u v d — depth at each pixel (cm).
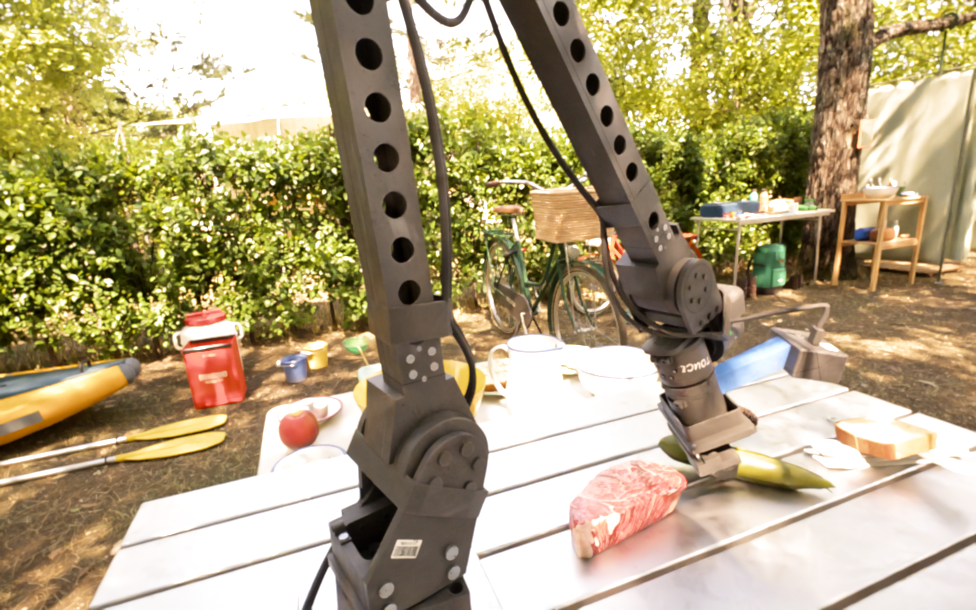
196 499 57.5
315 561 46.5
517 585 42.2
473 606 38.8
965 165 415.6
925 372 258.5
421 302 30.3
